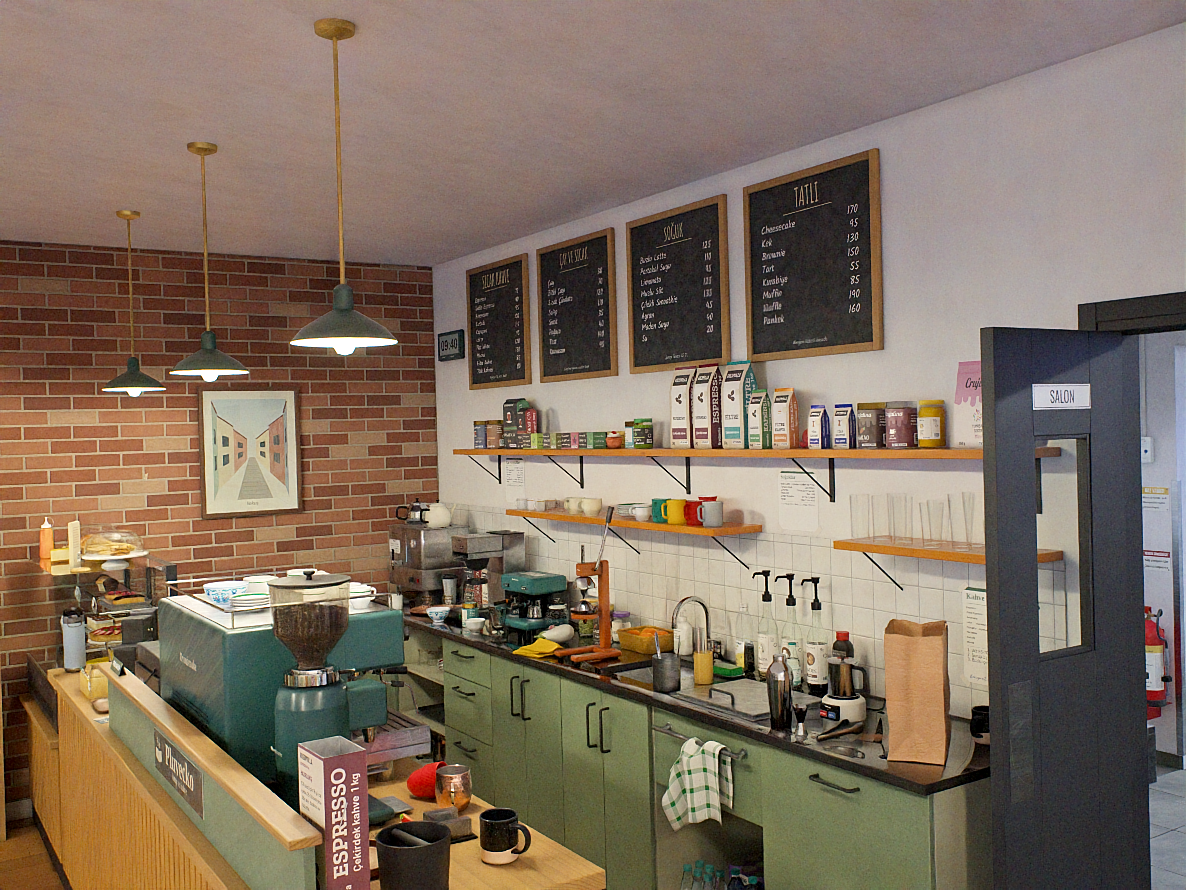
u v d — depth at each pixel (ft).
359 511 21.349
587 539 17.647
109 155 12.947
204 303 19.796
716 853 13.568
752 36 9.557
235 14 8.751
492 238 19.162
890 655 10.208
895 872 9.933
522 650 15.559
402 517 21.190
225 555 19.978
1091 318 10.294
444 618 18.458
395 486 21.754
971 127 11.372
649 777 13.071
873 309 12.431
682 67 10.327
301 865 6.639
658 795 13.096
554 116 11.820
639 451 15.043
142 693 10.473
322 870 6.862
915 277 12.031
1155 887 14.355
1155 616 19.001
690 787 12.001
